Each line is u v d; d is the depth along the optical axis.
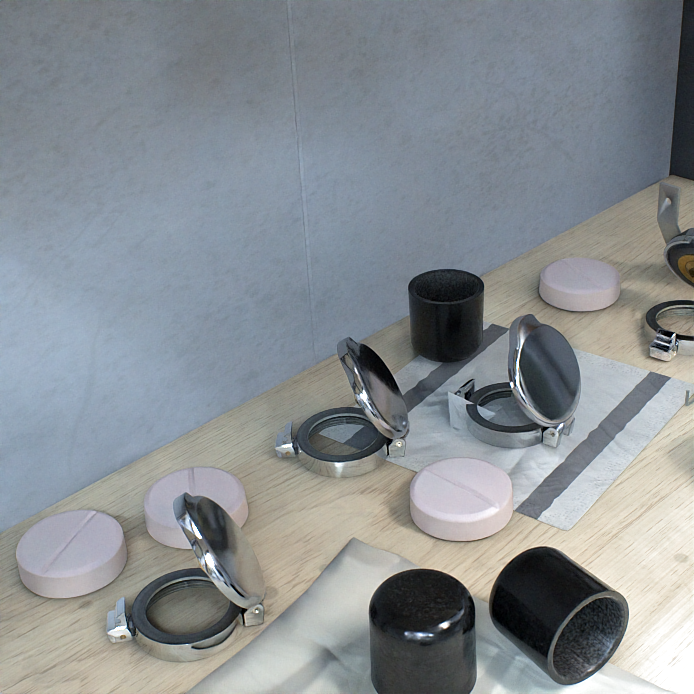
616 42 1.154
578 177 1.185
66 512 0.782
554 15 1.076
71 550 0.750
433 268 1.077
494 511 0.762
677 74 1.187
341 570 0.748
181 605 0.731
